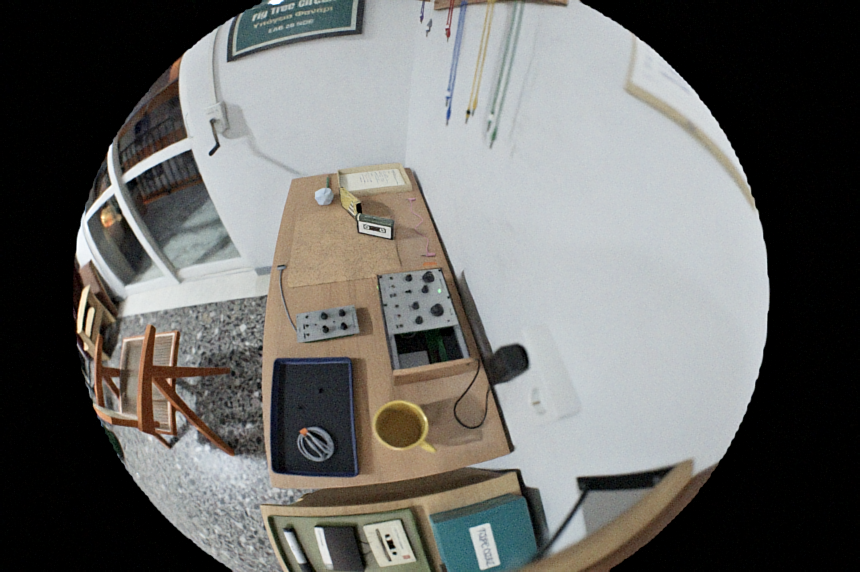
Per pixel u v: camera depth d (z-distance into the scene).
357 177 0.899
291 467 0.385
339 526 0.326
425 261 0.697
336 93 0.792
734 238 0.085
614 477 0.196
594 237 0.239
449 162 0.610
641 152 0.153
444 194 0.688
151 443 0.783
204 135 0.731
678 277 0.147
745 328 0.078
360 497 0.483
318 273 0.643
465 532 0.292
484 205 0.477
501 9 0.216
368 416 0.467
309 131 0.902
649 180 0.156
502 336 0.481
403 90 0.839
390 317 0.508
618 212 0.200
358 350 0.543
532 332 0.333
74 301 0.576
